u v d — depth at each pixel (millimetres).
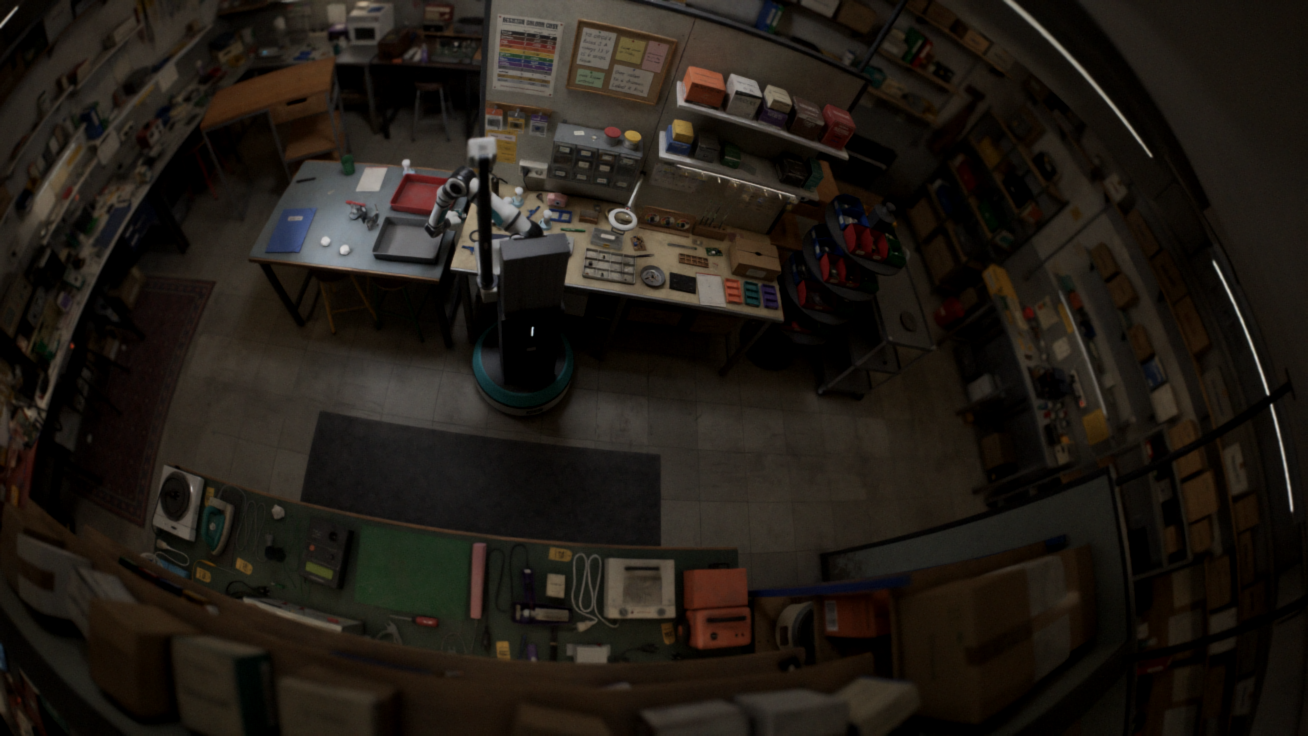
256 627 800
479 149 1280
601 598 1590
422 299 2830
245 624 788
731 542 2676
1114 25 337
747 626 1507
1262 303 515
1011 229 3741
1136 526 2135
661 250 2528
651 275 2407
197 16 1839
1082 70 769
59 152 836
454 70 2894
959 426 3712
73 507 1152
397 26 3003
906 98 3689
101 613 278
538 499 2480
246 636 578
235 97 1978
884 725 692
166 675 355
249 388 2166
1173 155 614
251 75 2947
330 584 1243
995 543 1549
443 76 3156
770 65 1838
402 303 2772
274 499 1344
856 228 2286
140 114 1662
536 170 2332
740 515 2776
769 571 2647
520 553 1585
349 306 2640
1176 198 1500
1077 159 2953
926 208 4651
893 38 3024
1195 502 1507
